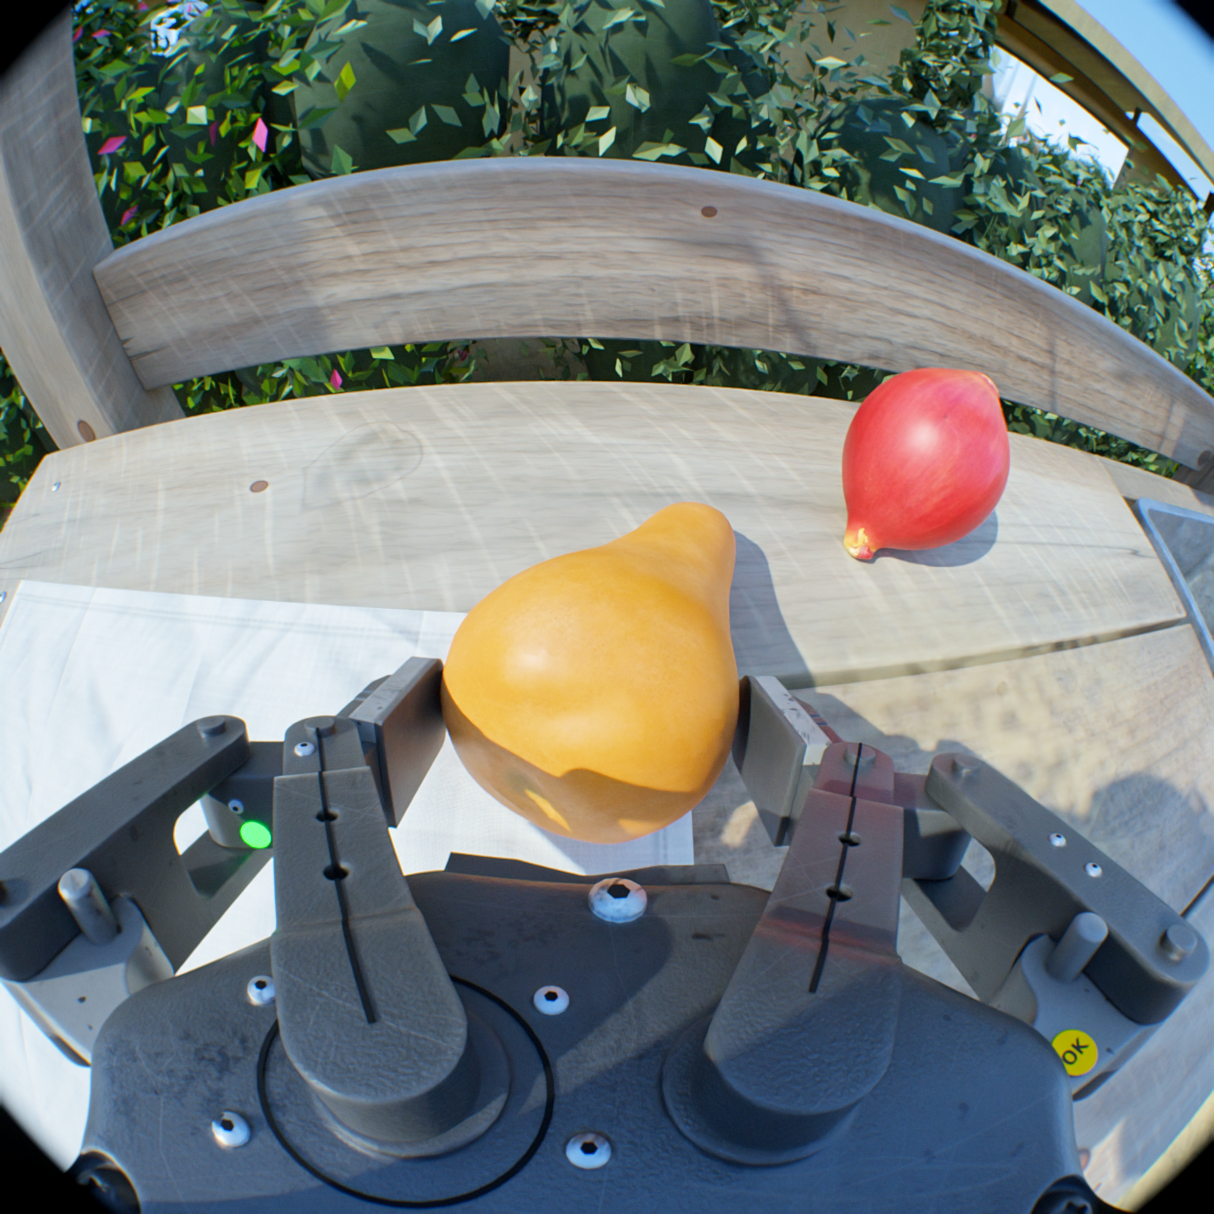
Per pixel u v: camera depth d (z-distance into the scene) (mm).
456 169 175
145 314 183
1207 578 371
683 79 579
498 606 99
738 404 246
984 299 239
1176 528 305
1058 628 192
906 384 164
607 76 570
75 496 175
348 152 577
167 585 157
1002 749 156
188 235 157
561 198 195
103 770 112
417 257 209
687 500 205
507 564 179
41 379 150
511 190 188
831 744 79
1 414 601
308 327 227
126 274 157
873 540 188
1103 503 262
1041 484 255
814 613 181
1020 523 229
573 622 91
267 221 169
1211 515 320
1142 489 293
